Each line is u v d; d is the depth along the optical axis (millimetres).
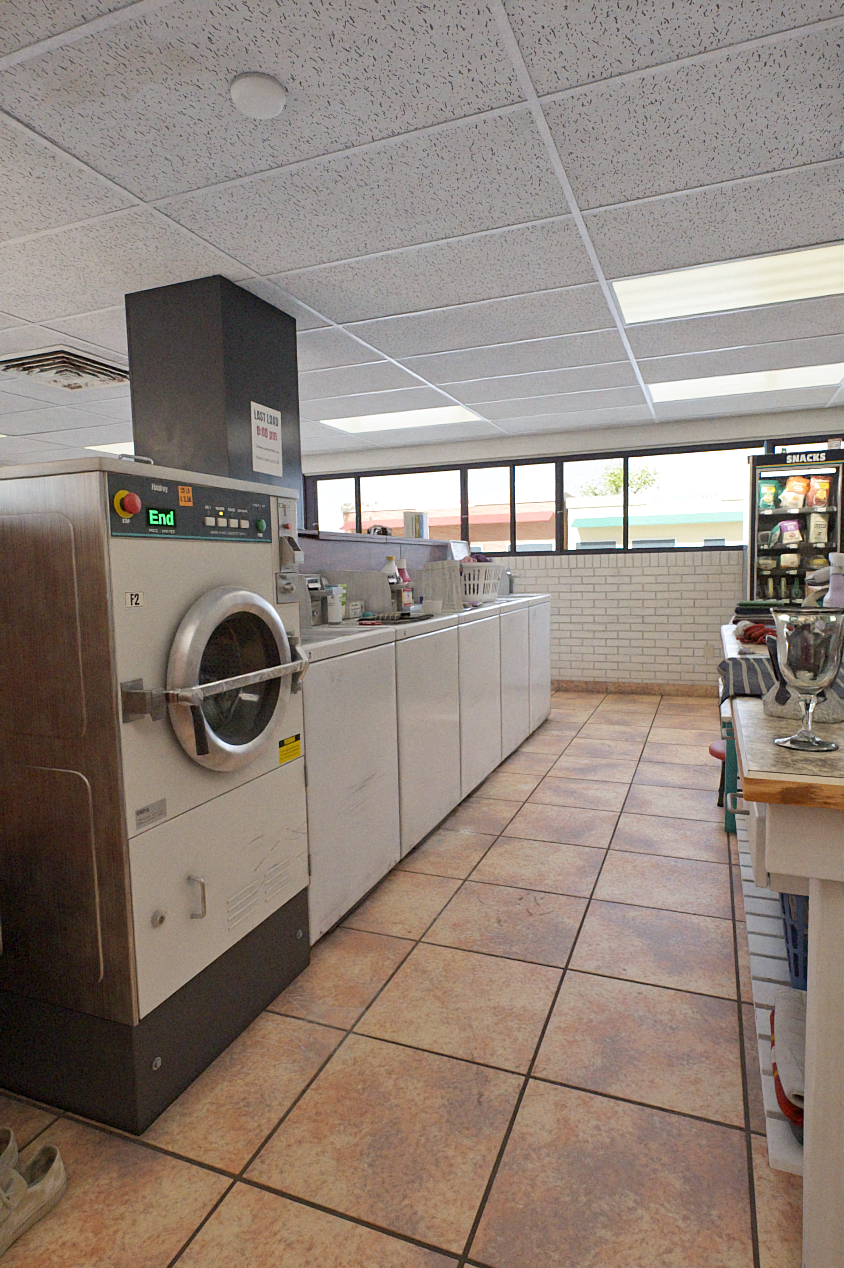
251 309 2907
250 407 2910
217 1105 1509
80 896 1414
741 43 1562
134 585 1379
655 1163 1339
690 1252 1165
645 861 2687
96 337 3417
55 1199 1275
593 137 1903
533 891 2462
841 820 840
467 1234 1205
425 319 3272
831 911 871
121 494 1342
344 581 3279
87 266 2618
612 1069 1589
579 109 1784
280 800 1862
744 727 1063
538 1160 1351
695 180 2130
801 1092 1111
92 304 2997
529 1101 1500
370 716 2400
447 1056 1646
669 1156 1354
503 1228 1215
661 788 3547
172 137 1860
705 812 3195
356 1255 1173
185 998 1548
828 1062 888
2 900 1507
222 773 1637
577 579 6187
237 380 2828
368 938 2175
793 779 829
